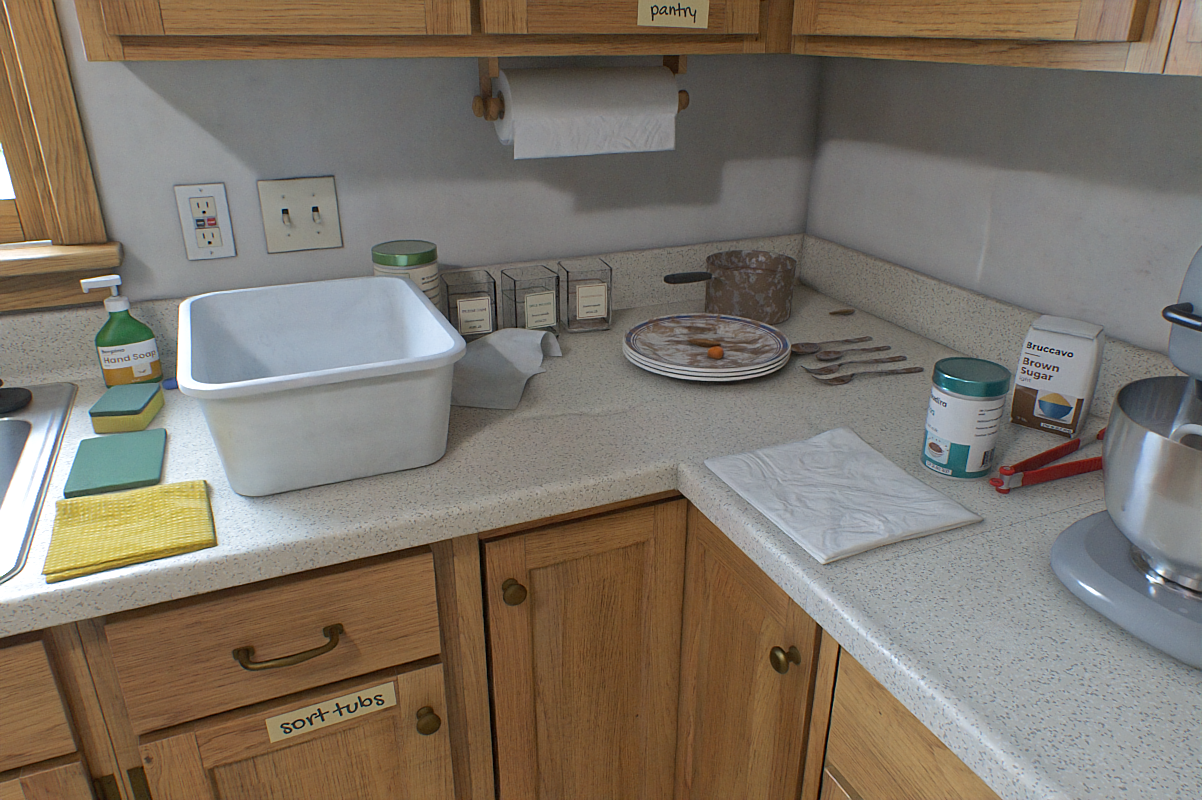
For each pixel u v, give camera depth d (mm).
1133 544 837
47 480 1023
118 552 875
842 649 859
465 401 1233
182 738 967
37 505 971
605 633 1190
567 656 1178
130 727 958
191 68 1256
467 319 1419
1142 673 729
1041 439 1139
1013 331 1332
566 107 1312
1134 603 764
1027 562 878
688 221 1681
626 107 1351
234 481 985
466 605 1081
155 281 1341
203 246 1343
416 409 1018
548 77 1302
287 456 980
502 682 1147
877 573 860
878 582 846
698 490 1032
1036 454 1099
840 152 1664
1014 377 1339
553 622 1149
